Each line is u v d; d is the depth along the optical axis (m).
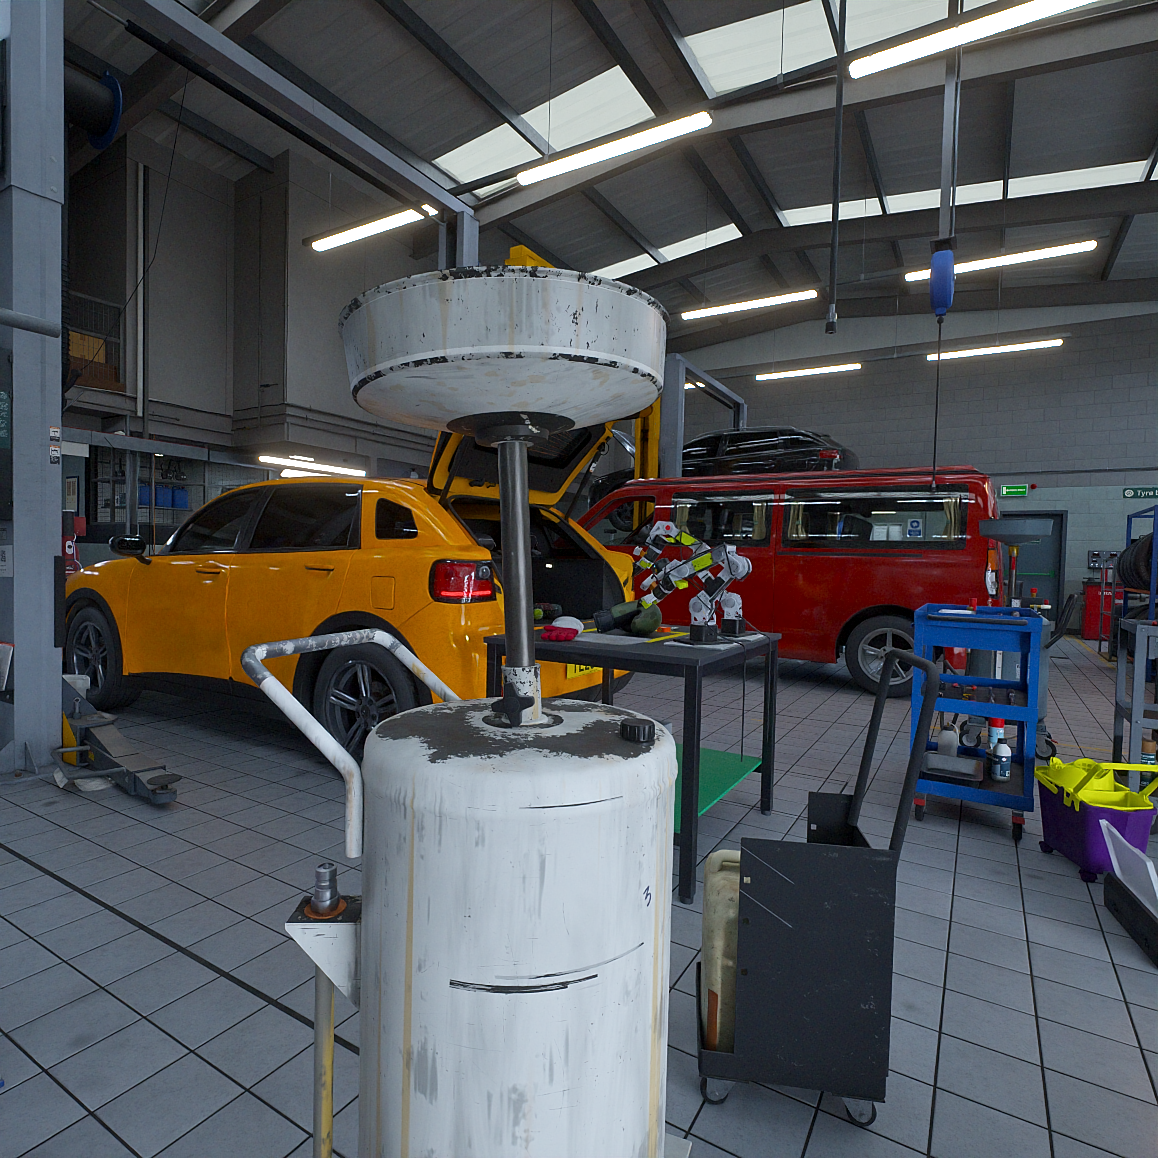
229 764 3.440
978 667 4.051
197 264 8.449
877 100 6.733
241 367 8.808
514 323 0.735
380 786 0.813
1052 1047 1.546
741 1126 1.310
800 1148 1.264
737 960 1.309
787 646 5.943
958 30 4.283
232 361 8.885
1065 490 11.378
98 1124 1.279
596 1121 0.787
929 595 5.366
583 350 0.761
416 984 0.778
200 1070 1.418
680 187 9.546
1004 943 1.971
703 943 1.435
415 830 0.775
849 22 6.465
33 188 3.175
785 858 1.289
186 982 1.704
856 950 1.273
